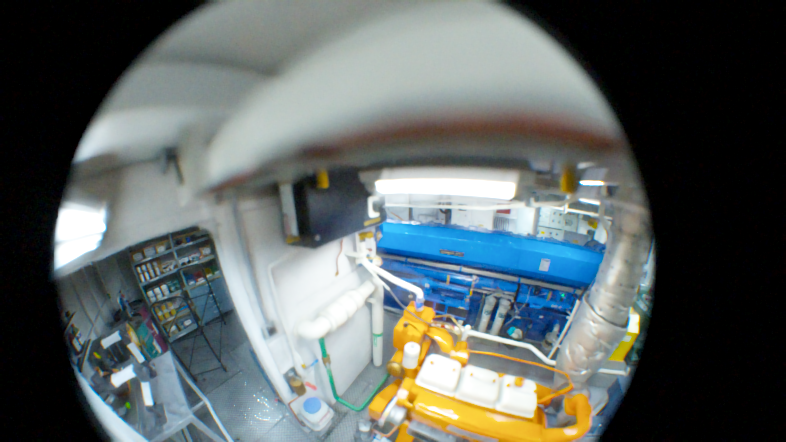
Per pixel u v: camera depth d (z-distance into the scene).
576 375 0.650
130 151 0.275
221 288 3.111
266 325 0.959
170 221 0.523
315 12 0.111
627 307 0.400
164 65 0.101
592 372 0.558
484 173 0.499
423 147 0.176
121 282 1.816
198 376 1.913
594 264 1.086
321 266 1.285
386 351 2.413
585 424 0.338
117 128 0.088
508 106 0.068
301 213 0.834
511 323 2.176
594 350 0.548
